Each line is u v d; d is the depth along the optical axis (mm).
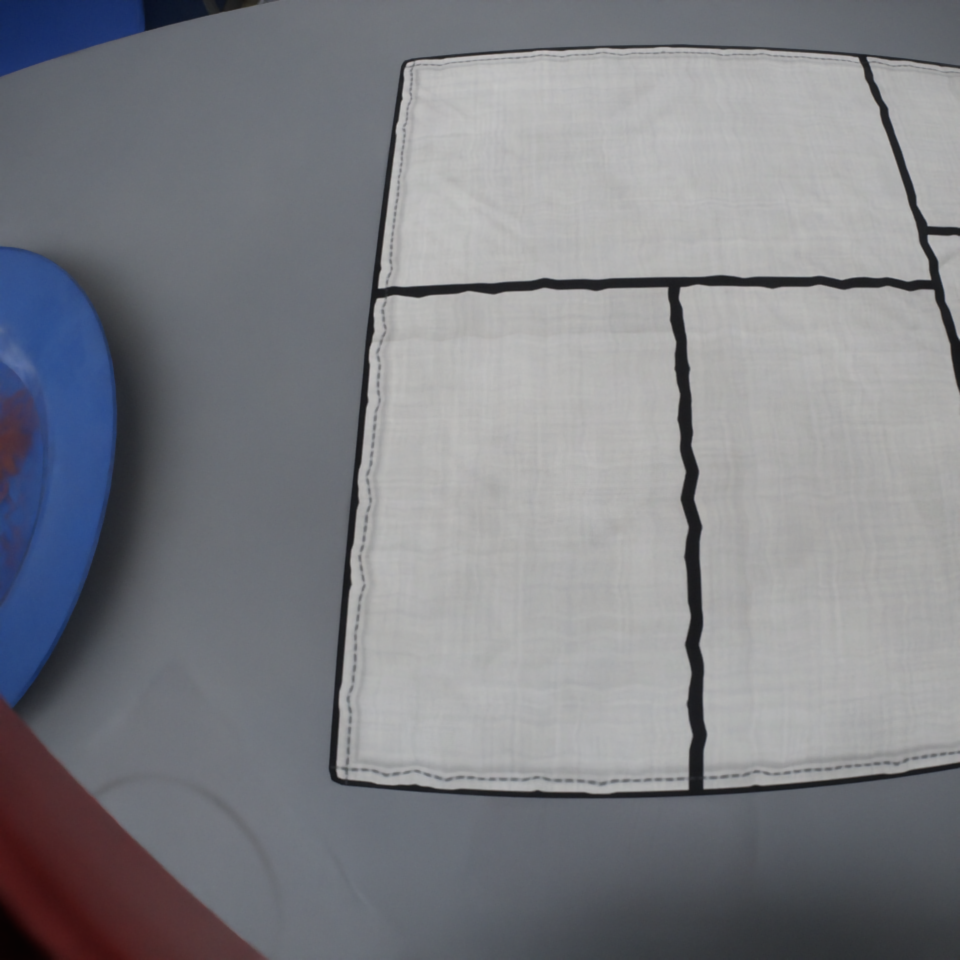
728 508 215
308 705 211
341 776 202
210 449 244
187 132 300
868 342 228
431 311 250
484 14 303
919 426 217
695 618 206
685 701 198
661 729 197
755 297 238
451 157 273
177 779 207
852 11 285
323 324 255
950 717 185
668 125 268
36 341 250
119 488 243
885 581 202
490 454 231
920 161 251
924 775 182
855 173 252
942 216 242
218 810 203
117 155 303
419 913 187
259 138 292
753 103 268
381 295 255
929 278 234
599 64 283
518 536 220
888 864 174
